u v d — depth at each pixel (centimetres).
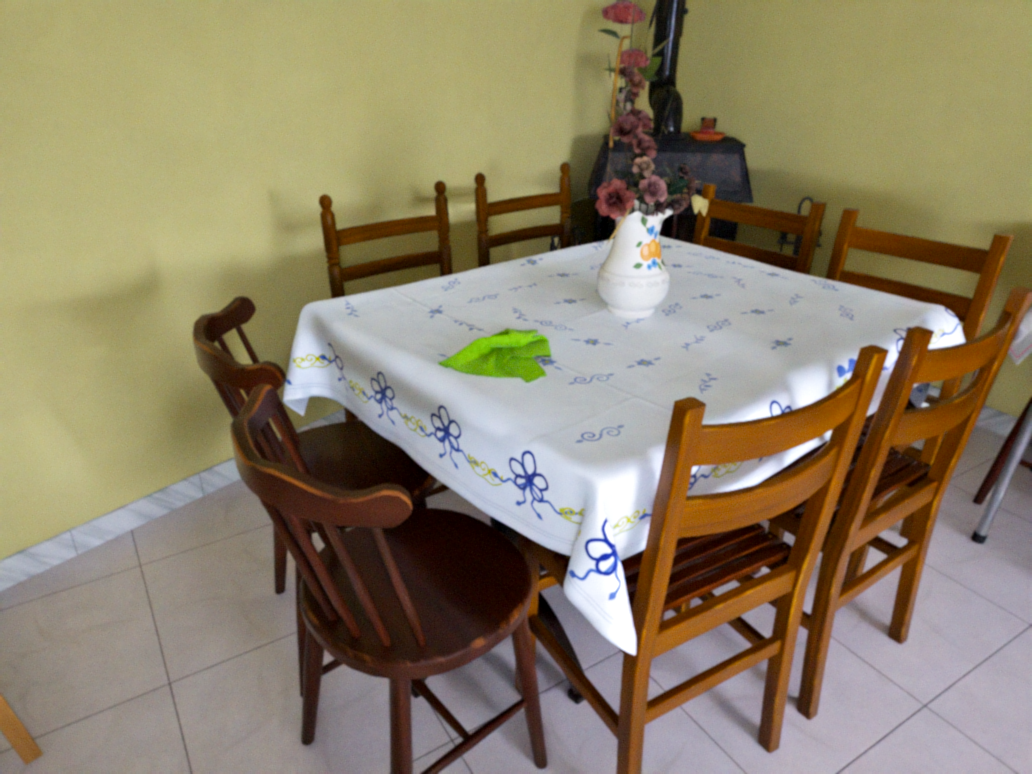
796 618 131.5
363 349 137.3
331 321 147.6
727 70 327.7
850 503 129.7
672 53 316.6
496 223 292.4
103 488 195.9
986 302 175.2
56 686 156.2
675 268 185.5
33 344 172.7
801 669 162.8
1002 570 194.9
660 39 315.0
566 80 301.7
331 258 188.6
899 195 274.6
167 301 194.7
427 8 234.9
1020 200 241.8
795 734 147.8
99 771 138.7
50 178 165.7
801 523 123.5
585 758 141.8
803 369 126.8
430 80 244.3
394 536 133.3
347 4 211.9
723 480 115.0
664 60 317.6
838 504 143.2
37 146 162.1
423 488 148.7
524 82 281.6
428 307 156.0
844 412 106.2
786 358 133.6
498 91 271.6
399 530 134.9
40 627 171.4
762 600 124.4
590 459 99.4
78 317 178.6
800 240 292.2
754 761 142.1
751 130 323.7
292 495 89.9
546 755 142.3
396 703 109.7
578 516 102.2
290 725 147.7
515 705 130.9
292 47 202.2
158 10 173.4
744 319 152.1
